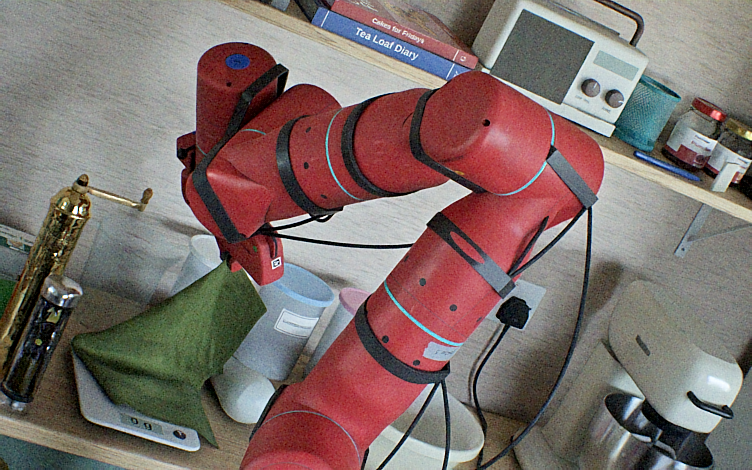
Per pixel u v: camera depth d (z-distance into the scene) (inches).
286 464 58.06
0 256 83.58
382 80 91.69
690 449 95.66
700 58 97.10
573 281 101.99
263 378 83.88
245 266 77.60
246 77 70.78
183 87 88.40
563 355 104.49
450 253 58.89
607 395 94.21
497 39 86.61
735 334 107.96
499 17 87.24
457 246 58.76
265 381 83.79
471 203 59.80
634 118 97.71
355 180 62.18
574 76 88.41
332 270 96.52
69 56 85.66
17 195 88.46
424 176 60.29
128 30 85.96
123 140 88.81
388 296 60.27
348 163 61.82
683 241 102.82
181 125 89.40
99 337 81.14
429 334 59.69
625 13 89.11
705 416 90.03
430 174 60.04
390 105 60.86
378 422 61.87
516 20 86.16
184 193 80.57
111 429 77.26
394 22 81.45
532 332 102.90
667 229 102.26
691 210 102.13
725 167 91.56
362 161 61.56
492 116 55.84
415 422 61.85
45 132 87.25
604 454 90.99
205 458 79.27
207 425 82.35
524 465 96.23
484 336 101.96
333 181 63.15
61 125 87.33
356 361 60.56
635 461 89.78
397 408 61.33
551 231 99.76
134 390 79.98
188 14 86.53
